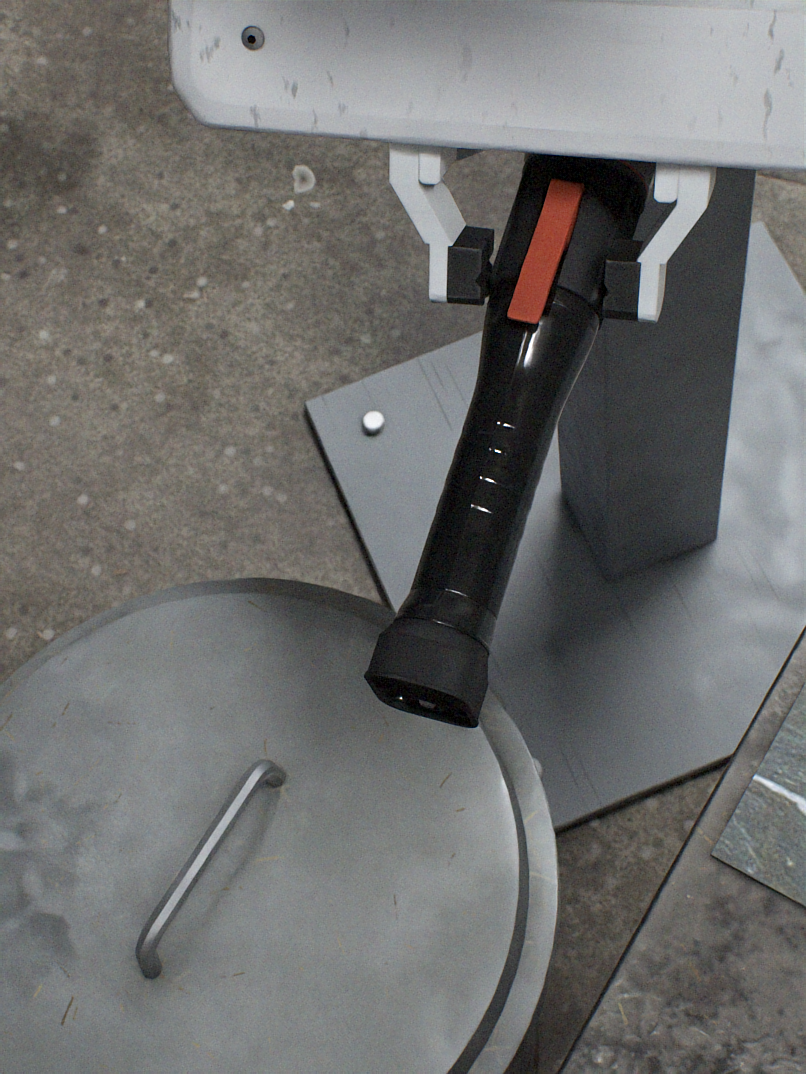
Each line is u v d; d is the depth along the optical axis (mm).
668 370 1306
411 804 1032
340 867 1021
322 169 1824
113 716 1075
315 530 1656
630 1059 608
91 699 1081
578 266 510
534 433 503
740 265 1222
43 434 1729
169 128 1865
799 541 1586
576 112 476
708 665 1548
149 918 984
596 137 478
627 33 465
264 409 1715
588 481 1492
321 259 1779
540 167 524
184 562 1656
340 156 1828
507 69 476
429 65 480
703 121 470
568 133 479
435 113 485
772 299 1691
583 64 471
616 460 1395
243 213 1811
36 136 1879
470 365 1696
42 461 1717
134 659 1088
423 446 1665
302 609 1090
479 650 483
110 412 1731
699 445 1426
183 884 987
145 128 1869
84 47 1921
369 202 1801
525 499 501
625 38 465
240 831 1036
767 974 615
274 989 996
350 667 1071
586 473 1487
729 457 1627
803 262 1719
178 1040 992
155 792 1051
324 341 1739
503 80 477
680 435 1399
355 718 1058
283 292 1767
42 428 1732
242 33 487
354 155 1827
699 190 486
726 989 614
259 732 1060
